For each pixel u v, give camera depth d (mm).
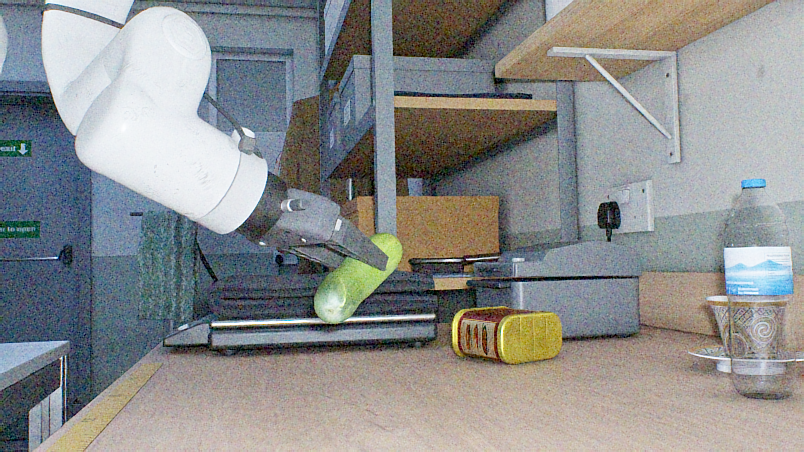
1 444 4085
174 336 951
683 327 1068
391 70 1390
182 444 465
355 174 2460
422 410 554
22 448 3984
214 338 896
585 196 1427
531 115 1502
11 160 4252
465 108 1419
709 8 918
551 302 974
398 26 2003
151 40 541
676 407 544
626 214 1252
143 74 525
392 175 1379
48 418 888
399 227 1802
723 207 1008
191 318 3878
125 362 4125
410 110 1425
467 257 1661
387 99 1385
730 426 481
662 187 1158
